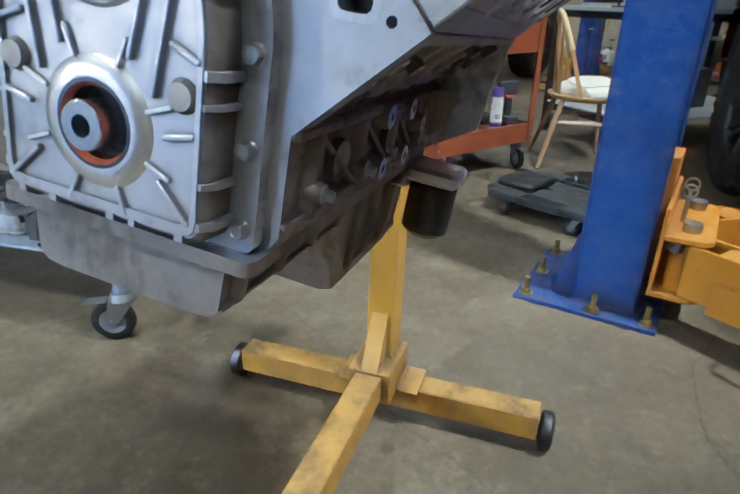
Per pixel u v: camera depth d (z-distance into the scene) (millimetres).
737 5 2982
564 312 1821
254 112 408
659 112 1541
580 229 2473
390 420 1349
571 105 3965
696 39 1438
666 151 1566
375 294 1245
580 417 1367
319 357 1418
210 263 448
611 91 1585
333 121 479
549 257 2166
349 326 1728
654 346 1650
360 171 574
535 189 2612
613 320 1750
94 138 401
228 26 376
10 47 412
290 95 410
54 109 419
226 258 441
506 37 717
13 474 1184
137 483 1167
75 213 479
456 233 2413
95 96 439
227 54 382
